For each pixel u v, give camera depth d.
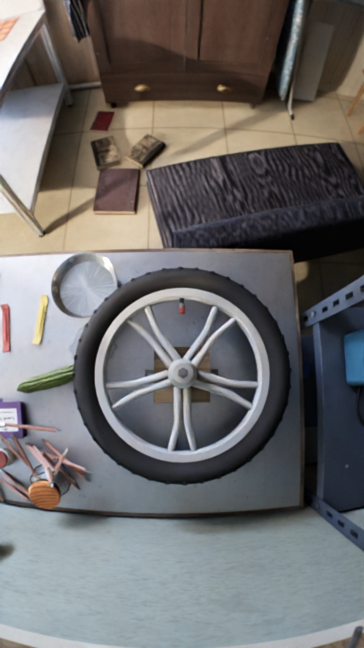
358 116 1.947
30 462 0.621
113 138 1.809
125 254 0.721
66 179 1.792
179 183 1.523
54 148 1.848
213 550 0.461
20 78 1.739
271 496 0.608
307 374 0.915
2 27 1.150
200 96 1.792
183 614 0.291
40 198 1.764
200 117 1.900
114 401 0.652
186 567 0.407
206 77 1.637
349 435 0.587
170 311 0.693
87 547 0.459
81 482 0.614
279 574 0.367
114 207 1.703
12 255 0.723
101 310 0.576
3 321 0.684
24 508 0.597
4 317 0.683
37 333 0.679
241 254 0.722
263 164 1.555
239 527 0.549
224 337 0.681
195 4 1.146
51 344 0.677
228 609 0.297
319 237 1.080
